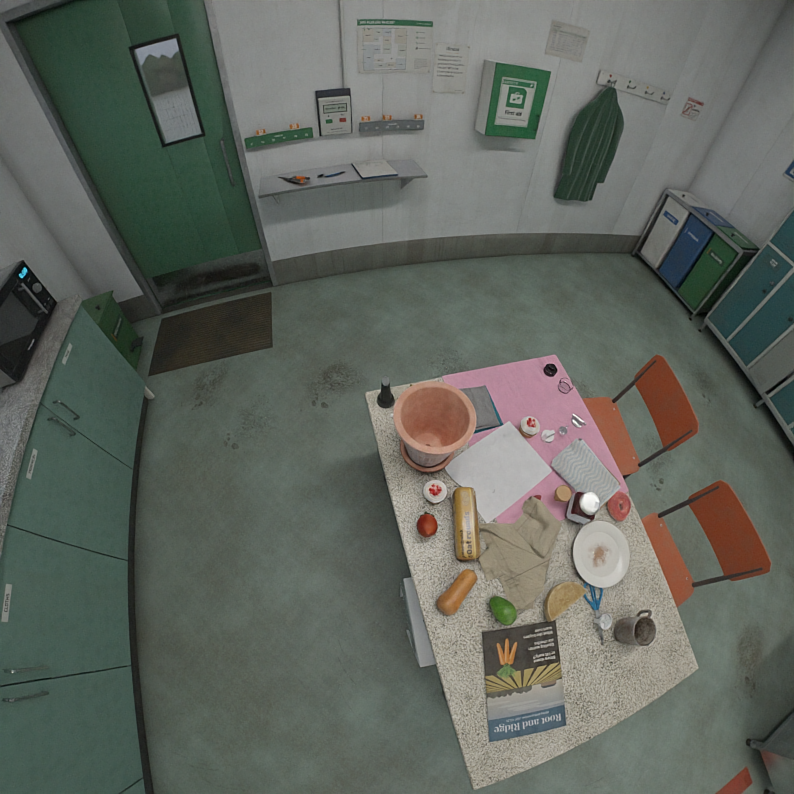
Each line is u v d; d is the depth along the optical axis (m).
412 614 0.896
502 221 2.529
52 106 1.027
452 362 2.164
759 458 1.776
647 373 1.262
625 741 0.983
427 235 2.514
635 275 2.861
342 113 1.570
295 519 1.613
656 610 0.744
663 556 1.083
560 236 2.760
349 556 1.525
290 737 1.048
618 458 1.326
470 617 0.773
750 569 0.773
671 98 1.666
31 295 0.985
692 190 2.394
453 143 1.907
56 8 0.721
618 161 2.144
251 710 1.100
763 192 1.743
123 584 1.203
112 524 1.265
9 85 0.835
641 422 1.944
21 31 0.720
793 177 1.471
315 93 1.472
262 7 1.025
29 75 0.848
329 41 1.247
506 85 1.478
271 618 1.345
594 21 1.247
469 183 2.189
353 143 1.786
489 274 2.684
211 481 1.697
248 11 1.023
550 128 1.878
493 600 0.767
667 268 2.692
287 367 2.120
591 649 0.705
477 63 1.467
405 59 1.399
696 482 1.703
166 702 1.064
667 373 1.158
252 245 2.259
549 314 2.450
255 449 1.811
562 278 2.720
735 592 1.309
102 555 1.132
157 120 1.354
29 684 0.572
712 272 2.211
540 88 1.503
